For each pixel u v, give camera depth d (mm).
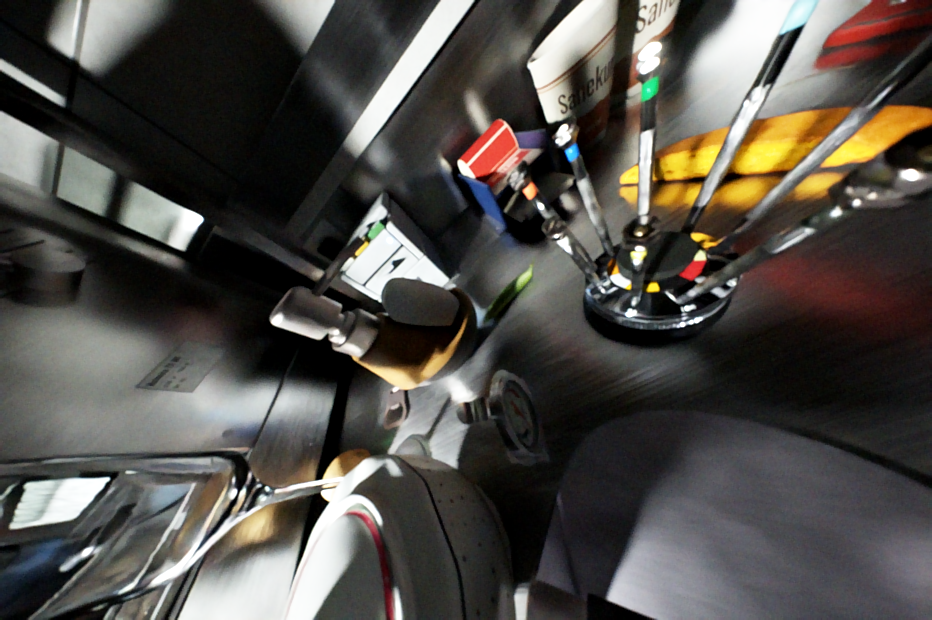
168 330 236
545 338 172
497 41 268
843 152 108
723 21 224
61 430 157
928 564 60
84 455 158
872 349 82
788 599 69
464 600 60
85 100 231
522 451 102
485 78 289
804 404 85
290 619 73
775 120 122
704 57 215
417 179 354
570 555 103
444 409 202
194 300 273
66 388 168
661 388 114
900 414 73
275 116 261
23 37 199
